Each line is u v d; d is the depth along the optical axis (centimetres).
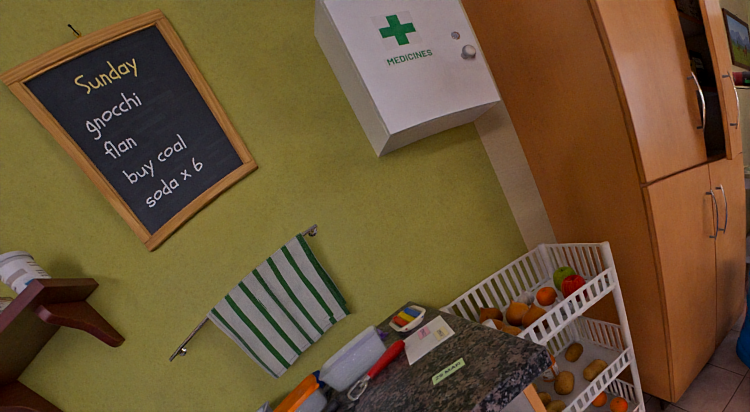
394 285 68.0
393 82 33.4
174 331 31.7
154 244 21.9
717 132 84.0
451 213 69.4
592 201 73.9
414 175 57.8
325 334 60.1
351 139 43.0
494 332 40.4
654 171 59.3
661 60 43.3
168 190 20.0
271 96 25.4
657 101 49.3
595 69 41.2
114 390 23.0
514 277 87.5
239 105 22.0
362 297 63.4
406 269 68.3
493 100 48.2
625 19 32.4
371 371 44.4
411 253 67.3
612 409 119.3
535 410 45.4
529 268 89.7
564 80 47.0
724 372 132.0
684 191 70.2
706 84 66.0
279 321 47.8
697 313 103.3
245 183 31.8
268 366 47.5
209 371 40.8
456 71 39.2
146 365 28.1
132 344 24.5
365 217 55.1
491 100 47.9
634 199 65.0
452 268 77.1
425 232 67.2
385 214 58.1
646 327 99.2
